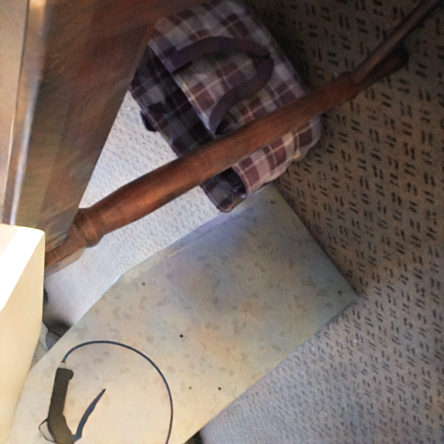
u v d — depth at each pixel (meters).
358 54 0.846
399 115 0.847
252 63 0.895
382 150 0.904
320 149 1.003
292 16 0.900
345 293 1.122
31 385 0.864
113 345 0.928
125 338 0.939
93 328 0.926
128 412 0.901
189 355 0.968
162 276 0.998
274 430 1.762
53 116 0.192
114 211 0.548
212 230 1.064
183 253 1.027
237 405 1.880
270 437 1.812
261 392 1.692
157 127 0.969
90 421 0.877
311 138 0.937
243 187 0.922
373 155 0.922
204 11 0.910
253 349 1.013
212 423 2.151
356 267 1.092
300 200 1.114
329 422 1.479
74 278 2.523
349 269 1.110
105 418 0.886
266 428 1.800
